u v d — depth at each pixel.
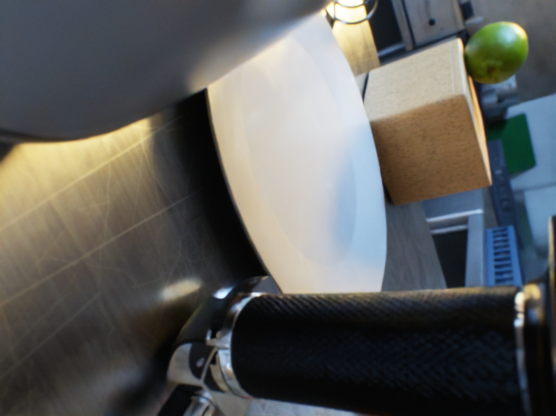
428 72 0.467
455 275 1.895
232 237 0.233
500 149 2.513
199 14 0.077
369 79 0.523
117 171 0.175
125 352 0.162
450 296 0.125
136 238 0.177
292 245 0.277
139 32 0.078
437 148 0.452
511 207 2.352
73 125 0.106
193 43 0.085
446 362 0.112
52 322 0.140
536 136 3.110
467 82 0.455
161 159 0.198
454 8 2.448
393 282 0.466
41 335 0.137
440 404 0.115
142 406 0.164
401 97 0.457
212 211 0.223
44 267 0.142
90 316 0.152
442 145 0.448
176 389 0.162
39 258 0.141
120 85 0.092
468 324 0.113
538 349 0.099
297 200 0.295
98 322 0.155
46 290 0.141
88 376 0.148
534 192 3.210
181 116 0.216
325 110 0.375
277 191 0.274
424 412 0.119
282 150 0.291
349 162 0.402
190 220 0.207
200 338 0.164
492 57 0.443
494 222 2.337
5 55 0.078
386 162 0.479
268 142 0.276
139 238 0.178
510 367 0.104
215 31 0.083
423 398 0.117
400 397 0.121
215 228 0.222
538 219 2.838
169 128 0.207
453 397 0.112
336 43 0.402
